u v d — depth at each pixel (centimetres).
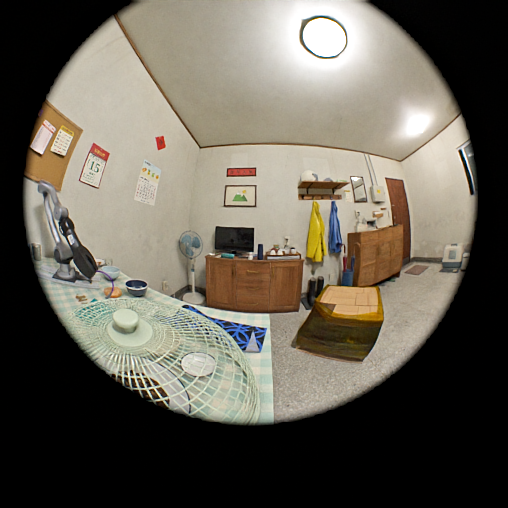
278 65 87.0
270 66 89.2
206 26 43.1
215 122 173.0
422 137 90.5
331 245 160.6
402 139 127.0
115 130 62.1
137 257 89.0
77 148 31.0
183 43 55.0
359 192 184.7
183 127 169.2
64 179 23.9
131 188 89.8
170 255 143.0
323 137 190.5
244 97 131.3
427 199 109.3
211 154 227.7
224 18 37.8
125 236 79.3
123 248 74.6
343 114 133.1
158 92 99.4
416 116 66.8
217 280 136.4
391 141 145.9
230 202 200.5
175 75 88.9
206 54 72.8
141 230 100.4
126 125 72.5
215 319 33.2
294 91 116.9
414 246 132.8
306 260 169.2
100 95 34.6
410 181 162.6
